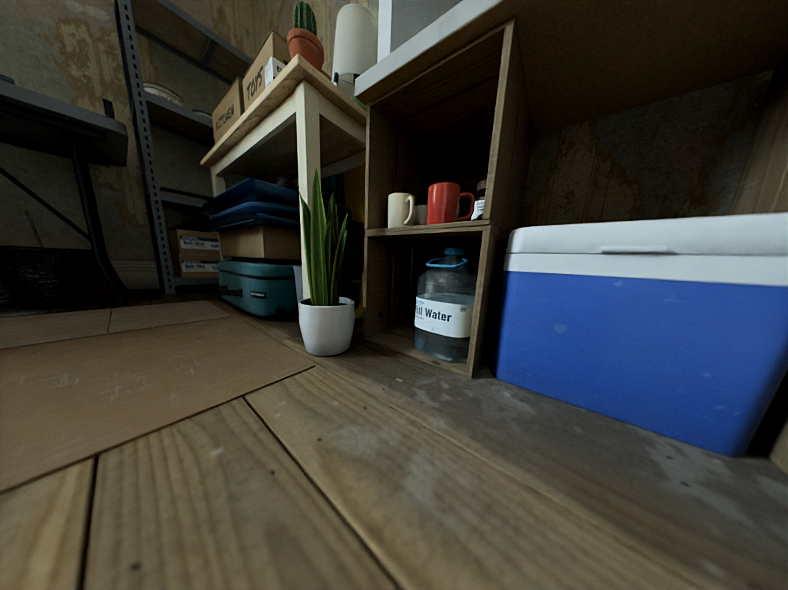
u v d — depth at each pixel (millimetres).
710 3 319
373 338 661
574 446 302
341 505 216
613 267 334
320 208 490
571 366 386
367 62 691
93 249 888
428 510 215
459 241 625
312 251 504
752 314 267
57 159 1069
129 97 1193
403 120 603
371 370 486
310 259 537
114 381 395
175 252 1308
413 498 225
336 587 162
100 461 249
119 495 215
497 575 172
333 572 169
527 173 657
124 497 214
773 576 179
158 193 1120
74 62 1067
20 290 801
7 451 252
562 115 564
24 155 1004
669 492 245
